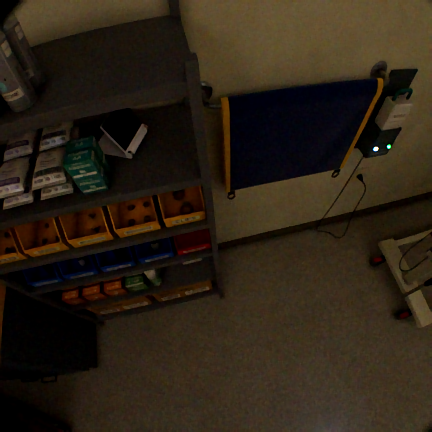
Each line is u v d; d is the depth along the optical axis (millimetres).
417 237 1856
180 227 896
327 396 1466
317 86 845
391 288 1794
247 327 1689
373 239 1997
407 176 1750
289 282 1838
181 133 776
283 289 1813
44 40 600
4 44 345
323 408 1433
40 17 549
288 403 1456
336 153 1145
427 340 1595
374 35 813
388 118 1060
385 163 1532
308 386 1500
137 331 1681
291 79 903
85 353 1467
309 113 915
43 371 1177
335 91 861
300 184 1497
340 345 1615
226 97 814
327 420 1398
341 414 1410
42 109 432
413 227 2043
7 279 902
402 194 1988
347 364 1554
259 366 1568
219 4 650
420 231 2023
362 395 1456
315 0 687
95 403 1452
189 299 1651
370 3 714
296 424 1395
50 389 1478
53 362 1142
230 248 1978
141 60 502
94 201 657
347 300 1763
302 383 1510
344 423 1383
